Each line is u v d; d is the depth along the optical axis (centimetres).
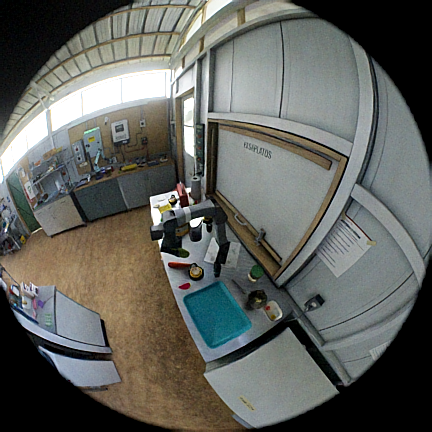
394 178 13.5
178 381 58.7
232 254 95.0
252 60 44.0
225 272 85.2
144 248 198.7
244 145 87.6
